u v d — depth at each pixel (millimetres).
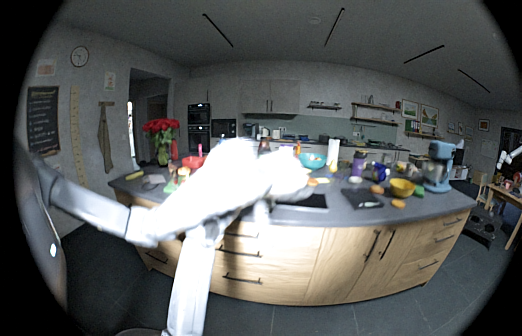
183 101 3002
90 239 891
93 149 1277
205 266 285
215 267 741
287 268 678
